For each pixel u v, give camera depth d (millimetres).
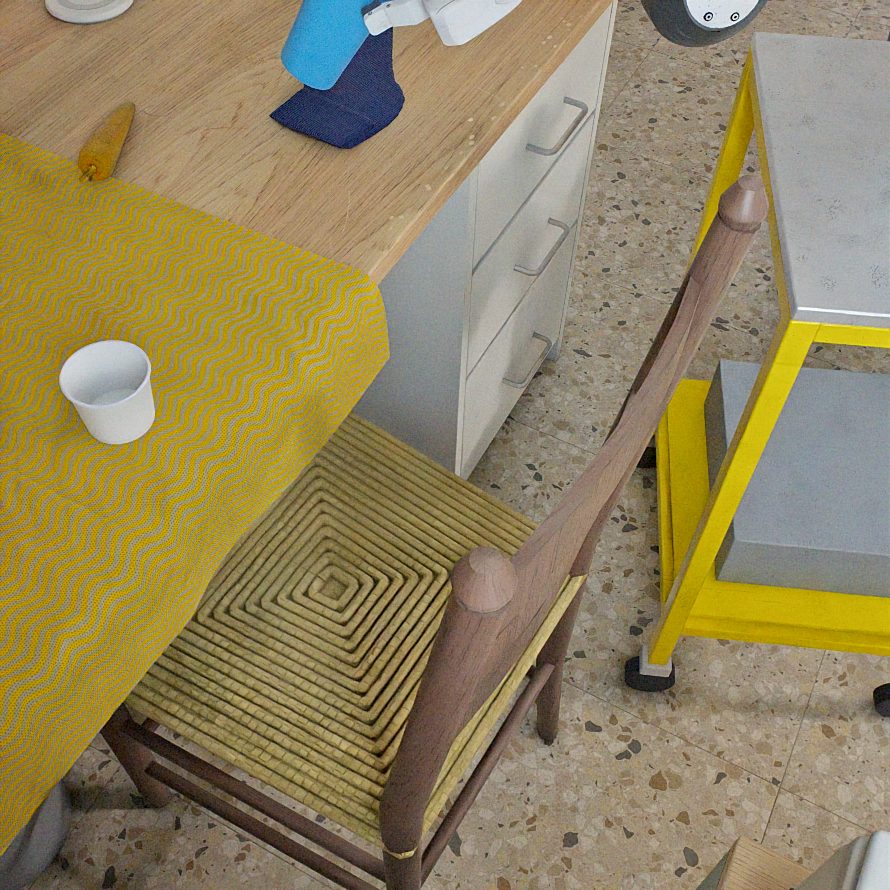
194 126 1019
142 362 767
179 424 786
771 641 1299
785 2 2604
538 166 1283
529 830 1334
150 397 768
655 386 645
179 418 790
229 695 967
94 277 884
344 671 983
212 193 957
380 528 1083
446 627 516
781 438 1331
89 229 919
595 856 1315
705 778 1380
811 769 1390
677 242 2039
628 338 1876
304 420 848
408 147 1005
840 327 856
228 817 1194
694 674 1472
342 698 970
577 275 1976
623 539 1610
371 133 1013
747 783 1377
